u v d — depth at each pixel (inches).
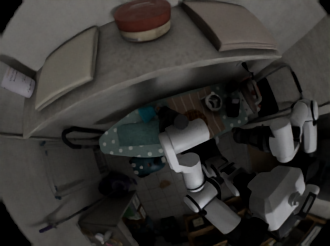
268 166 59.69
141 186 57.05
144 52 6.51
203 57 6.55
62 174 28.21
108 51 6.54
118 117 38.64
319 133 48.19
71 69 5.40
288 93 24.18
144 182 57.56
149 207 54.64
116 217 29.20
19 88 3.84
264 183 12.60
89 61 5.56
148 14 4.79
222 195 56.61
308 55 11.46
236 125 28.95
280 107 29.44
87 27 6.54
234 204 51.70
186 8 7.06
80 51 5.66
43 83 5.18
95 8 5.12
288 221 5.44
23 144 13.89
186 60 6.46
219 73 28.28
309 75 13.73
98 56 6.47
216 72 27.17
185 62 6.43
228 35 5.74
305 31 7.94
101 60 6.40
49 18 2.94
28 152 15.30
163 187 57.36
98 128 43.09
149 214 53.63
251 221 8.12
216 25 5.90
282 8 5.47
